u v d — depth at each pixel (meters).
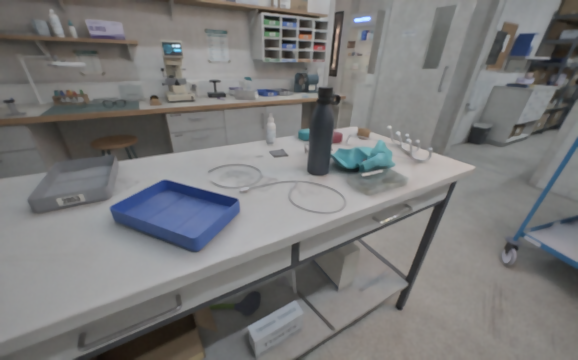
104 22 1.755
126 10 1.893
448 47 2.693
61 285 0.409
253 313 1.073
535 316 1.329
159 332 0.986
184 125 1.901
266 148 1.038
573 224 1.742
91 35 1.750
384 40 3.342
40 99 1.757
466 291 1.463
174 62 1.886
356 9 6.618
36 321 0.354
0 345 0.331
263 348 0.903
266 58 2.445
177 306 0.469
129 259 0.464
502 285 1.508
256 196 0.683
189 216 0.578
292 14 2.411
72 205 0.614
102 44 1.909
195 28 2.167
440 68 2.810
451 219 2.122
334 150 1.036
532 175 2.721
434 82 2.900
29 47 1.726
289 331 0.957
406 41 3.059
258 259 0.569
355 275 1.274
